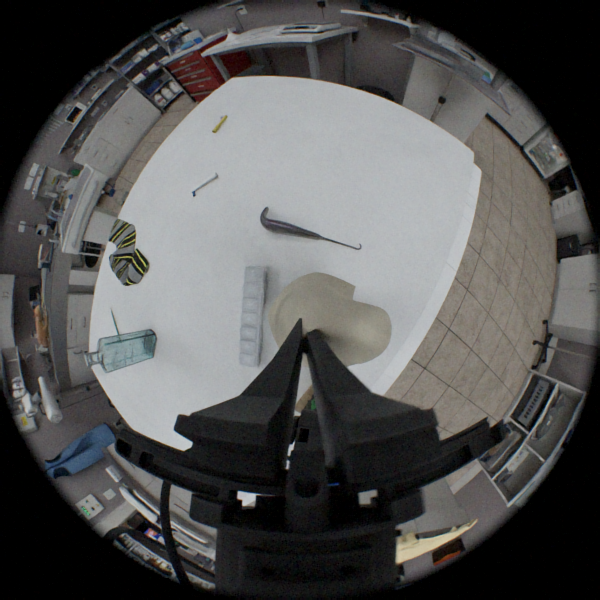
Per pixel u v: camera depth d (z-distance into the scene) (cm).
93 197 40.9
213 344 33.5
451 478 90.8
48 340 58.7
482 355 93.4
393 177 27.5
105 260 41.0
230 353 32.9
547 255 68.3
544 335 71.8
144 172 37.9
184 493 60.9
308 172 30.1
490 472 51.7
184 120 35.8
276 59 69.8
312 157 29.9
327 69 71.5
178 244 34.6
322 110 29.1
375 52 37.0
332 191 29.5
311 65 46.9
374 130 27.5
